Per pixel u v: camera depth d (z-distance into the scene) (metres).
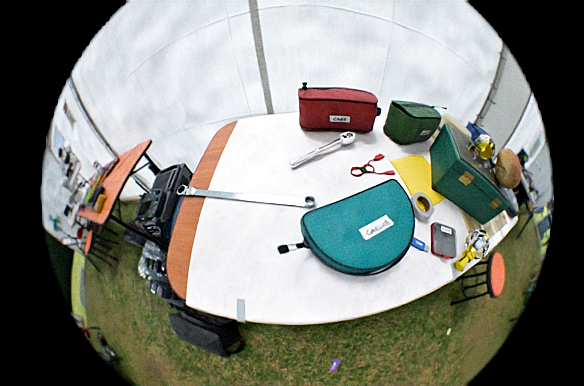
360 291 0.190
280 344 0.579
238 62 0.410
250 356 0.525
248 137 0.426
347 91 0.326
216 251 0.239
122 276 0.692
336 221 0.209
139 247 0.911
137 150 0.541
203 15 0.195
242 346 0.564
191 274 0.211
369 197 0.228
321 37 0.342
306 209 0.280
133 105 0.396
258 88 0.521
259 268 0.222
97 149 0.473
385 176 0.314
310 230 0.205
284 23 0.294
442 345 0.323
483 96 0.288
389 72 0.428
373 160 0.344
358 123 0.374
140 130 0.543
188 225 0.270
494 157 0.672
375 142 0.386
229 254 0.236
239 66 0.426
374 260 0.172
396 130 0.354
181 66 0.353
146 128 0.549
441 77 0.356
